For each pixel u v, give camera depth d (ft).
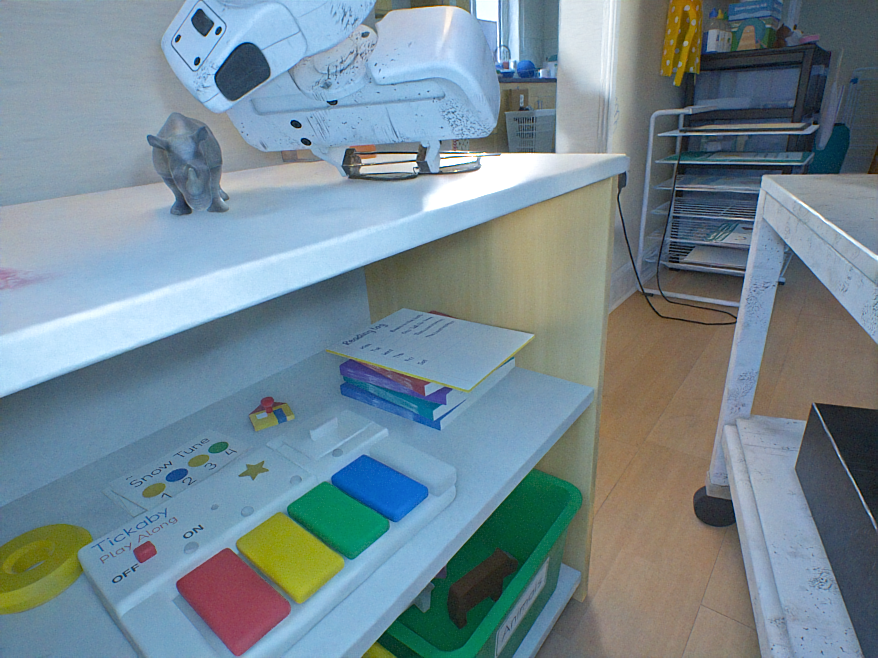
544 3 21.248
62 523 1.463
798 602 1.586
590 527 2.288
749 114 5.957
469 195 1.076
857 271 1.170
